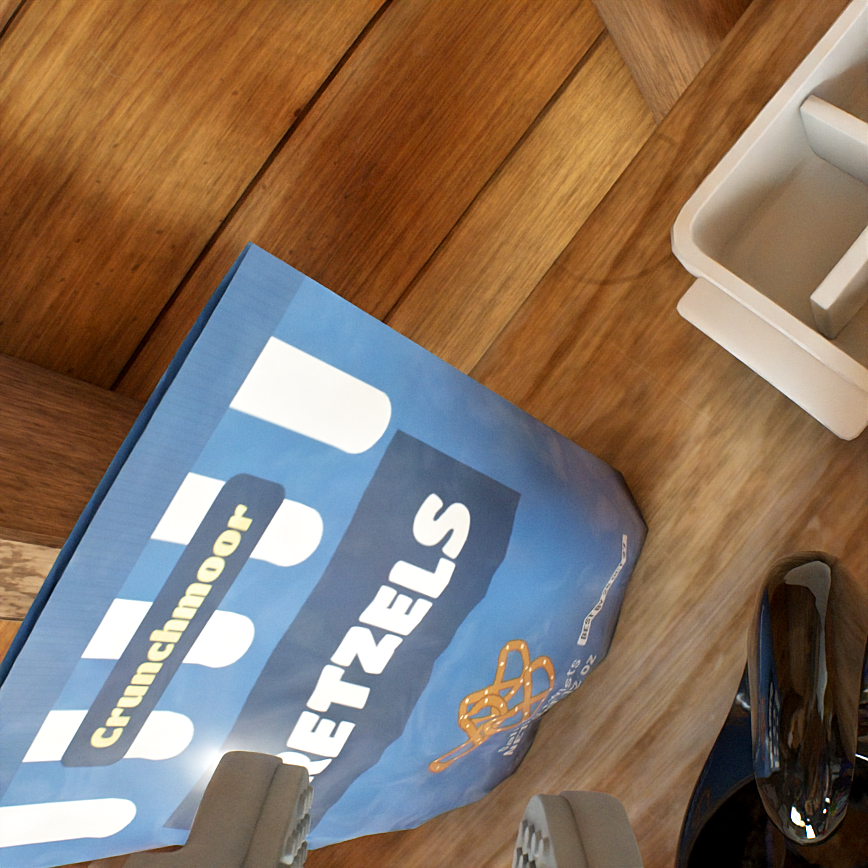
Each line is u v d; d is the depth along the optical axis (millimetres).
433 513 208
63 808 187
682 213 294
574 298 355
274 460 176
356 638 213
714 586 295
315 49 400
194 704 198
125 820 205
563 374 349
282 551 191
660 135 351
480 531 218
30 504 290
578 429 339
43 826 186
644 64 528
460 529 214
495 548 222
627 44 517
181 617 181
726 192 294
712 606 294
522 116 523
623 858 80
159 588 171
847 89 297
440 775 262
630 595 311
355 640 213
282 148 427
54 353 410
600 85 553
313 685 212
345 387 179
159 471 155
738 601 289
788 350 263
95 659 169
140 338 440
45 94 329
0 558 269
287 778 89
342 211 477
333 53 408
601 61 538
